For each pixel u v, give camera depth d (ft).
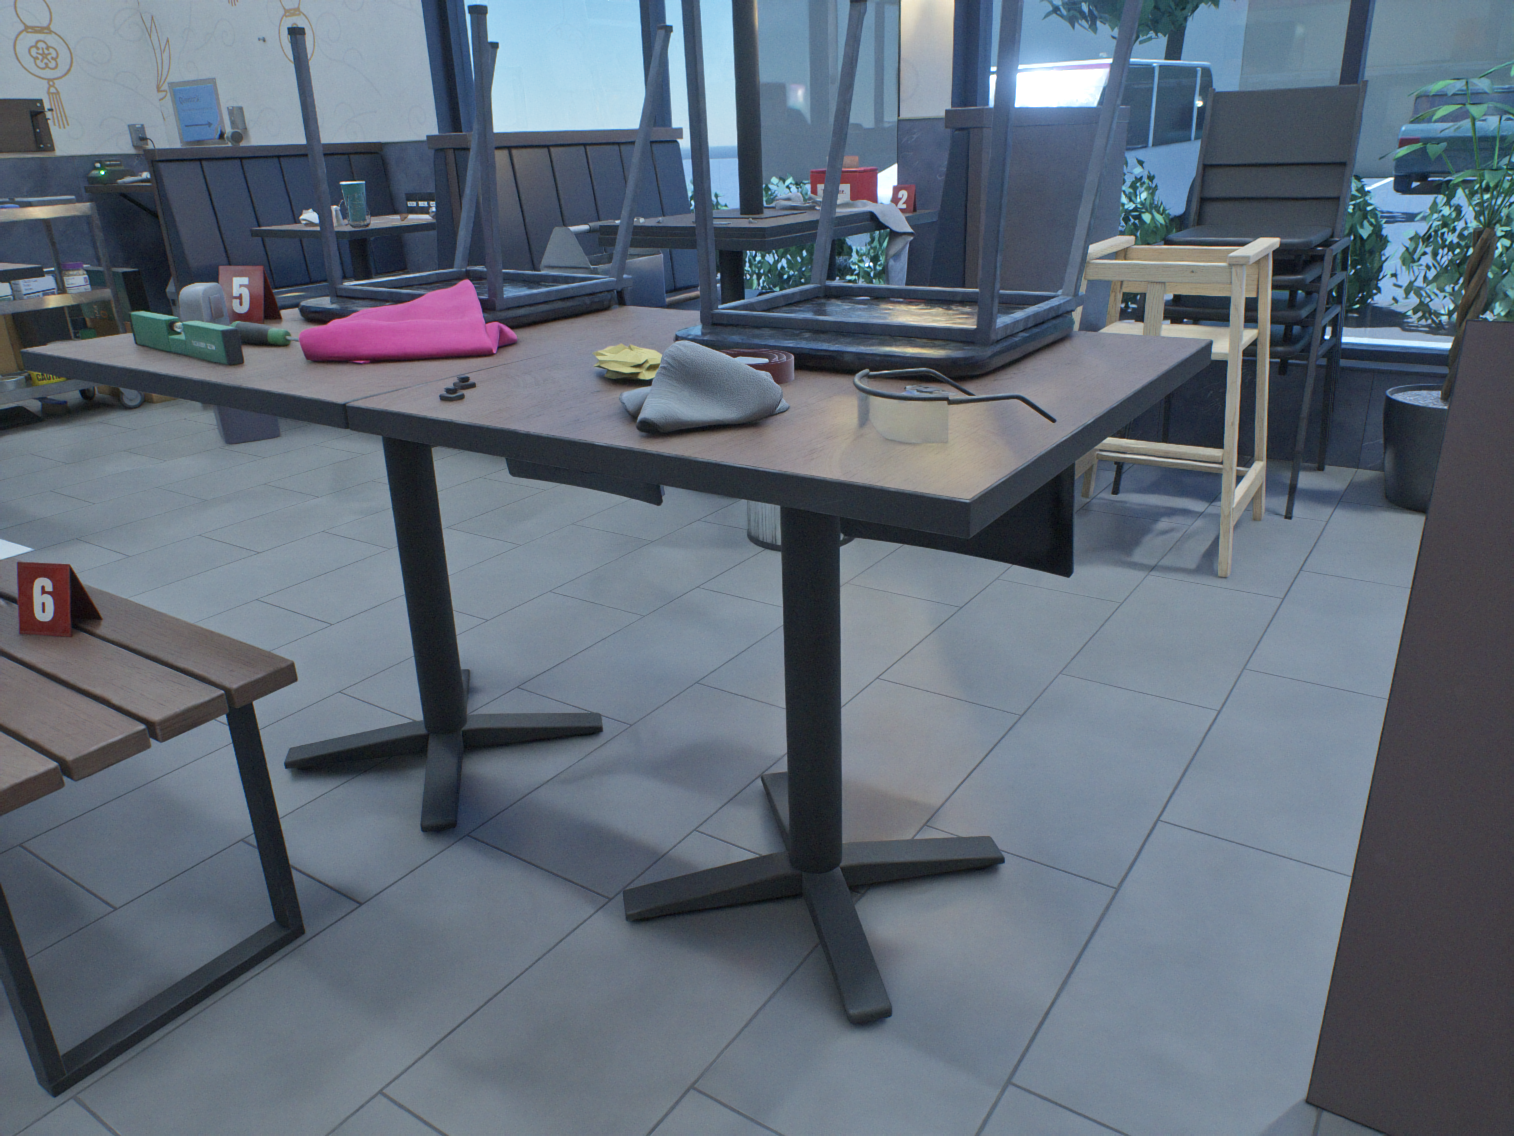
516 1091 4.202
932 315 4.877
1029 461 3.063
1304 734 6.416
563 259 11.596
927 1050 4.315
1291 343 9.703
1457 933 3.658
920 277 13.182
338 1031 4.522
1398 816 3.705
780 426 3.521
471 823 5.880
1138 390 3.838
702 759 6.400
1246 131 10.424
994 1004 4.529
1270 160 10.345
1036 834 5.605
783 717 6.828
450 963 4.875
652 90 6.172
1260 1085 4.101
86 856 5.727
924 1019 4.466
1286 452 11.502
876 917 5.057
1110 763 6.201
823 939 4.758
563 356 4.824
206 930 5.144
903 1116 4.031
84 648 4.586
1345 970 3.870
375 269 17.682
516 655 7.799
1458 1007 3.688
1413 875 3.706
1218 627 7.808
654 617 8.332
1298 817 5.659
